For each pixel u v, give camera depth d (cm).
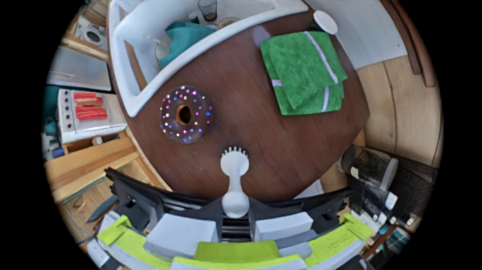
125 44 18.4
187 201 19.4
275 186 22.8
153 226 17.0
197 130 16.6
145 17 18.2
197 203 19.6
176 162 20.6
